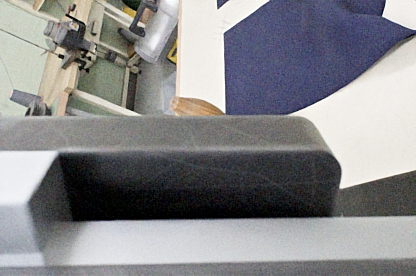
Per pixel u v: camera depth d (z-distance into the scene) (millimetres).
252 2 545
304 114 399
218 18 606
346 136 351
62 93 1827
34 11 2568
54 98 1985
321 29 382
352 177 333
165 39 2297
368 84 351
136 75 3054
